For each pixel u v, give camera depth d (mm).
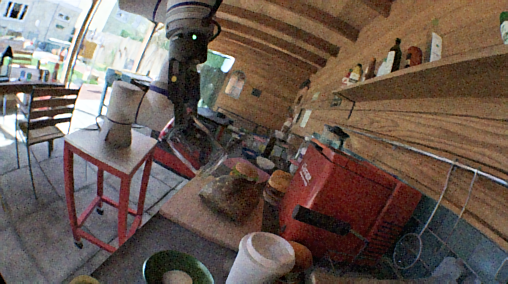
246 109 6091
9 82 371
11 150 563
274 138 1244
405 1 733
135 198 1494
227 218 449
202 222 403
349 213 380
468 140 265
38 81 765
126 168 635
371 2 969
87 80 3976
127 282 174
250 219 503
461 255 147
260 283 224
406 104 642
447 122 372
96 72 5888
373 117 921
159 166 2304
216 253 347
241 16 2373
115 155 666
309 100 3248
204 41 303
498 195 109
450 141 343
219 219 444
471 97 267
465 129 284
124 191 641
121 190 636
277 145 2042
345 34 1657
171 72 257
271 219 584
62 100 799
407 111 626
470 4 188
